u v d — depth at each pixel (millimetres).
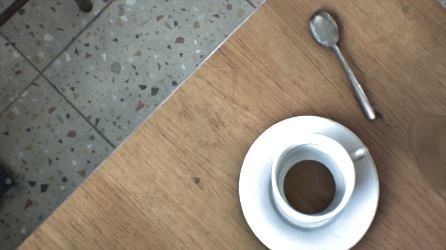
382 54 922
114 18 1741
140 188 884
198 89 912
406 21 932
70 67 1713
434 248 863
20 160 1661
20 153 1665
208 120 903
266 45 926
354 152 830
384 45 924
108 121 1681
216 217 875
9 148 1668
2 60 1718
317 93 910
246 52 924
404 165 888
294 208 857
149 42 1726
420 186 881
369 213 857
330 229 861
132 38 1728
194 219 874
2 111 1689
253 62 920
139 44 1725
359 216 860
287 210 816
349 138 879
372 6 937
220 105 907
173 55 1717
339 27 931
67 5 1750
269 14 935
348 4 938
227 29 1732
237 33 930
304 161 871
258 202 866
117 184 885
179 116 904
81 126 1679
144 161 891
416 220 872
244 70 918
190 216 875
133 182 885
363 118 902
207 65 920
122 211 877
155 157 892
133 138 898
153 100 1692
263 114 904
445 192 879
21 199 1639
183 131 900
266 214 864
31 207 1635
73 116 1684
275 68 918
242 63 920
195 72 918
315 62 920
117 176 887
